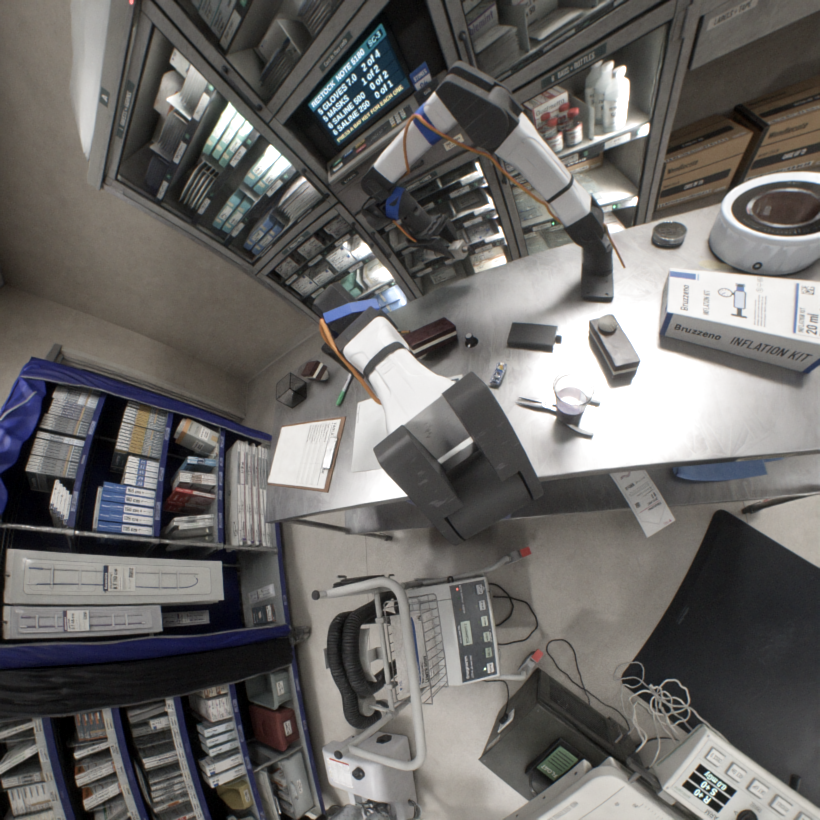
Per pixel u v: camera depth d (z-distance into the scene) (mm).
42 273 915
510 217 640
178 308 1796
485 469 190
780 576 358
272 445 946
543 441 408
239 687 1995
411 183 582
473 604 918
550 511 734
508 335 445
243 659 1467
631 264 249
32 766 524
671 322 210
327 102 325
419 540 1476
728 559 515
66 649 766
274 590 1937
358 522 1219
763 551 412
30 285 951
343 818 1113
